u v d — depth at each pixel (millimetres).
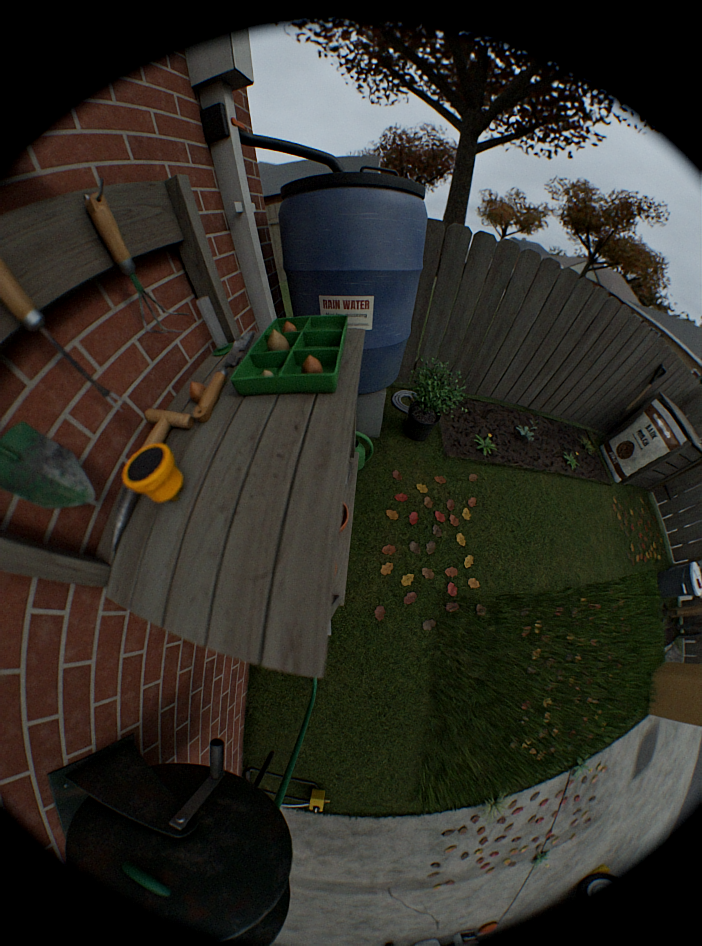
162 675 316
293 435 307
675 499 830
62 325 106
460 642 837
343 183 246
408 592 963
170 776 134
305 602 207
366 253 423
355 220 335
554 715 536
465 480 1239
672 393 679
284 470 279
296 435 306
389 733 644
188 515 250
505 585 948
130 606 190
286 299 2894
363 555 1050
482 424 1474
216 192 212
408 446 1352
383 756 582
